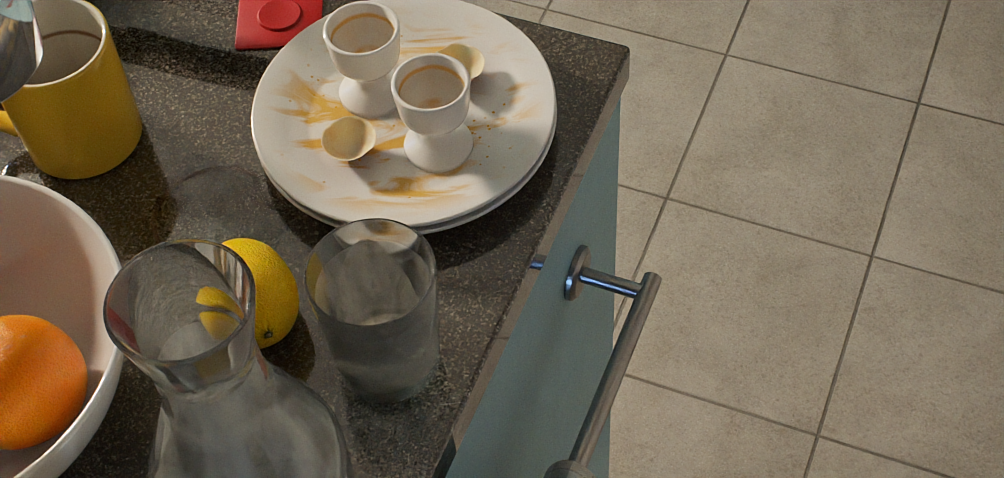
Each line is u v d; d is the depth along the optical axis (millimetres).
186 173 959
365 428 840
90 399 821
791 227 2038
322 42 994
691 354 1923
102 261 817
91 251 827
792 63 2220
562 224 962
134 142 967
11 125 957
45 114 900
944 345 1913
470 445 891
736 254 2015
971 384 1877
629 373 1910
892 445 1830
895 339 1922
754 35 2258
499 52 984
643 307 1015
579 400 1218
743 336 1936
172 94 1001
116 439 843
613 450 1844
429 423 840
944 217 2036
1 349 778
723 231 2039
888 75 2197
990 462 1811
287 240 922
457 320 881
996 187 2063
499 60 981
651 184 2094
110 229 934
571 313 1078
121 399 859
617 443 1849
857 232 2028
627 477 1821
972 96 2165
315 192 915
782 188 2079
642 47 2254
